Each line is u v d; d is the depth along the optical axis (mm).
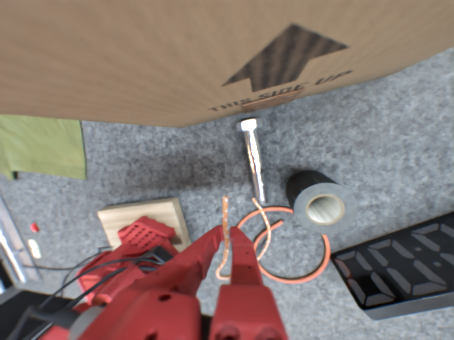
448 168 143
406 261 142
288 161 175
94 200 265
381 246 163
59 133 242
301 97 152
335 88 141
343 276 162
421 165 148
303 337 232
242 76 69
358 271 158
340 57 70
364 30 51
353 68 90
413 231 156
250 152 165
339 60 73
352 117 151
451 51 125
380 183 159
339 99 150
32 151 267
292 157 173
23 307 970
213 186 205
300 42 51
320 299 209
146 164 221
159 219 218
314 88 122
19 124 253
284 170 178
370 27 50
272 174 183
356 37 55
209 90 79
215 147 191
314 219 139
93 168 247
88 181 257
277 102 144
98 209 268
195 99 89
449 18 55
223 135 185
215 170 199
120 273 136
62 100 57
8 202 328
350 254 175
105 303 120
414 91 136
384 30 54
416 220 160
